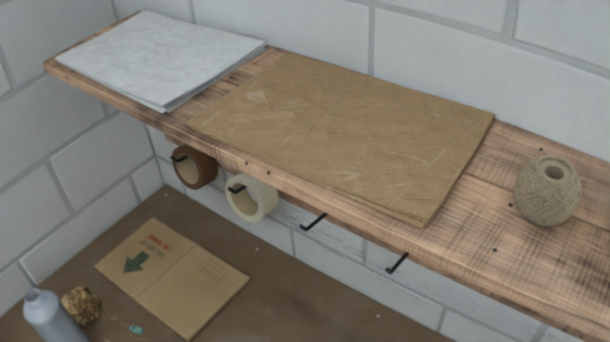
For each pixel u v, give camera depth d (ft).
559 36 1.750
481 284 1.545
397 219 1.715
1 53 2.929
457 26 2.022
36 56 3.173
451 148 1.942
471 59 2.066
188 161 3.846
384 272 3.388
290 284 3.801
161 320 3.496
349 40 2.423
